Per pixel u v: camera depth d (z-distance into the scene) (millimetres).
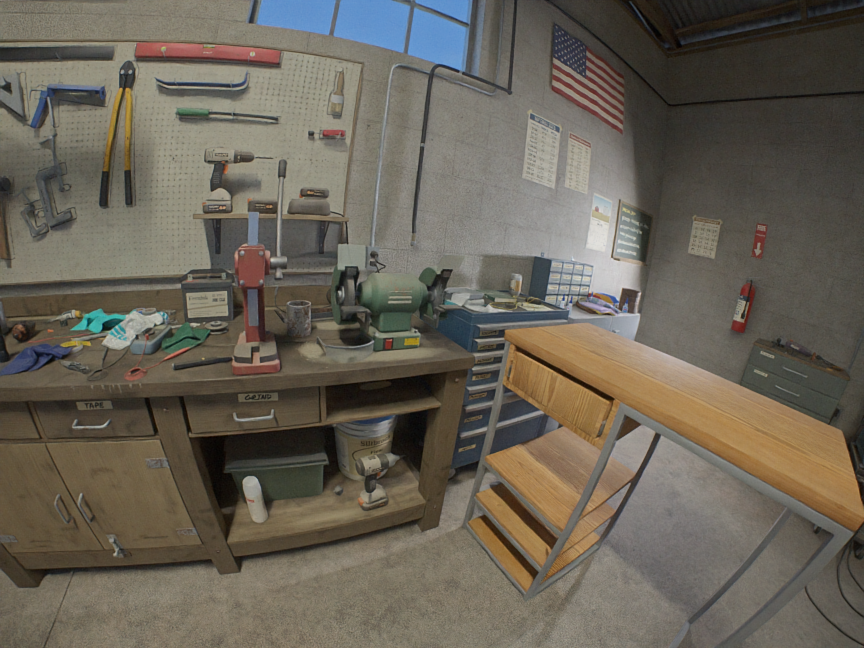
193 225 1094
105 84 719
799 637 531
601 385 756
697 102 2048
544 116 1734
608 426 731
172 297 1114
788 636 551
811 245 1453
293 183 1241
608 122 1993
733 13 1493
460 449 1518
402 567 1098
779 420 532
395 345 1020
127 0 641
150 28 735
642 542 1184
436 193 1584
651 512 1372
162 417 670
